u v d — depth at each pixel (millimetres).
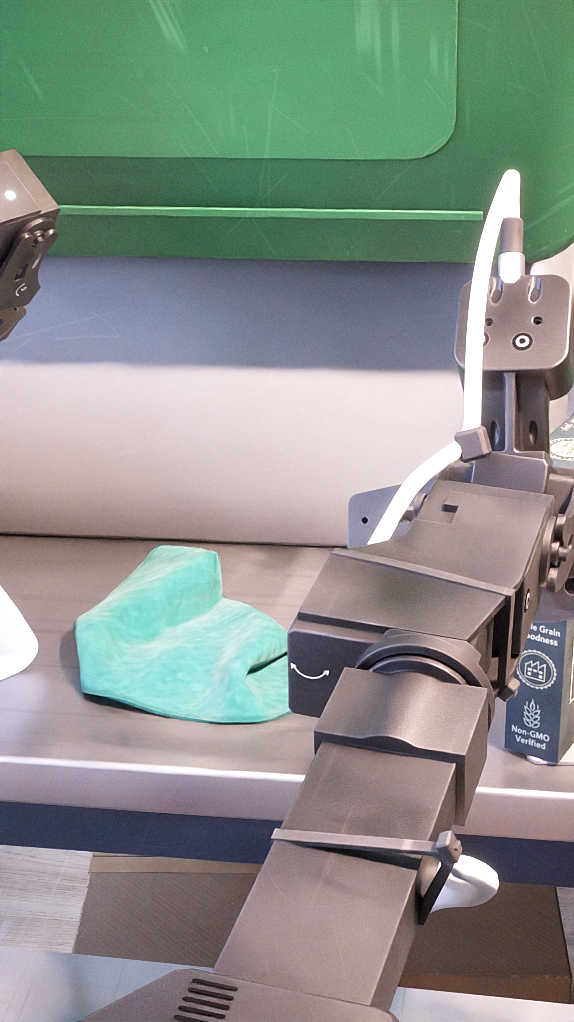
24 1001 890
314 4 924
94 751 997
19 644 1093
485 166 996
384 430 1183
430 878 447
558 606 685
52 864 1964
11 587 1187
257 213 1038
